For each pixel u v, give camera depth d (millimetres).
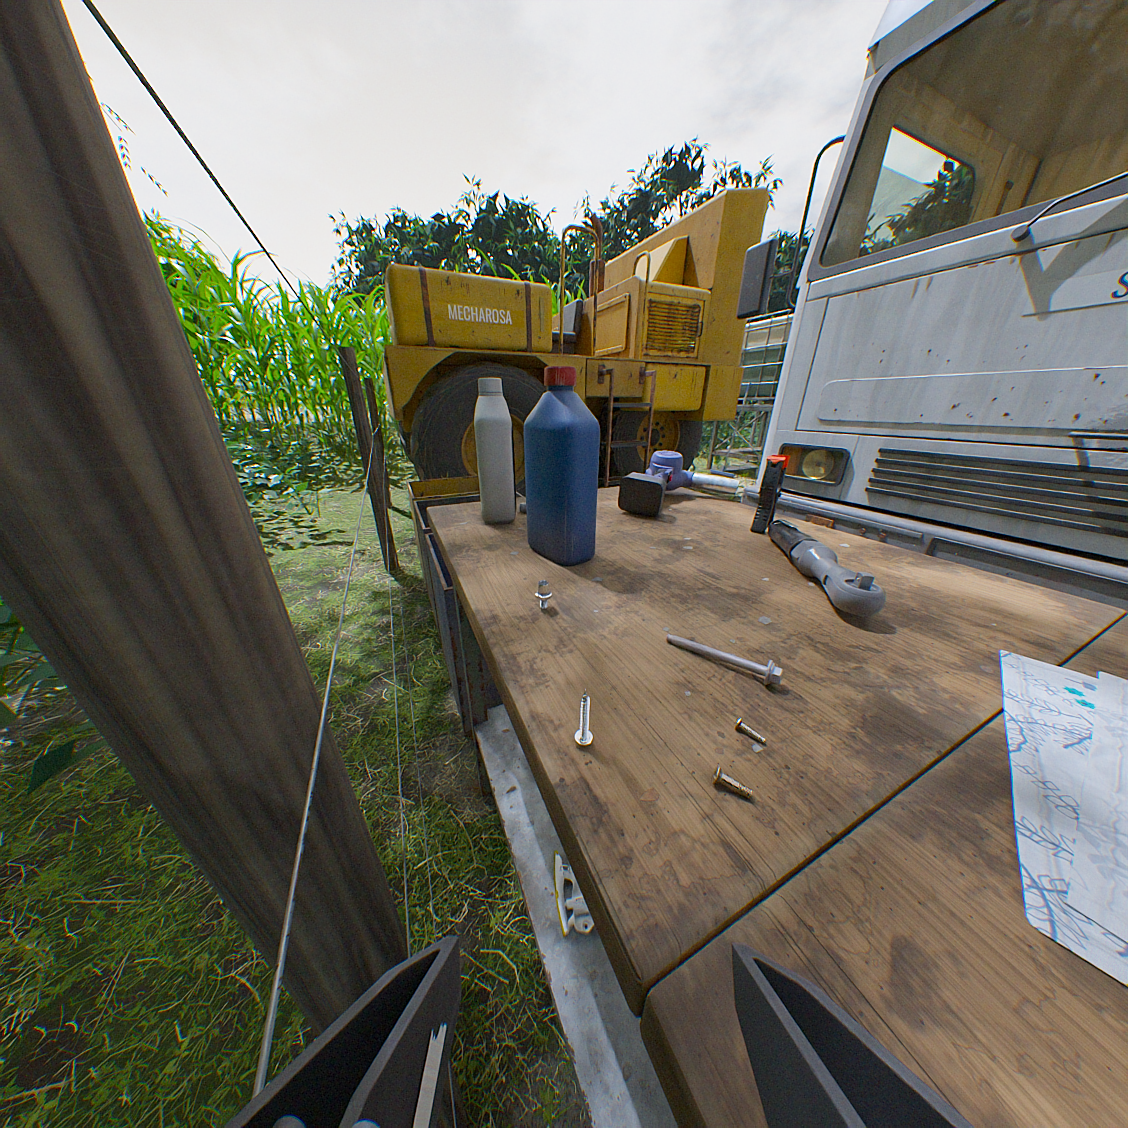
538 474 455
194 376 154
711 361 3515
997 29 1257
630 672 284
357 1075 66
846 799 192
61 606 131
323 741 228
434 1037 69
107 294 119
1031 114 1665
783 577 437
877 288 1380
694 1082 113
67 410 116
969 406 1213
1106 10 1224
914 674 281
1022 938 142
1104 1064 115
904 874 162
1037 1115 107
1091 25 1272
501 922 781
